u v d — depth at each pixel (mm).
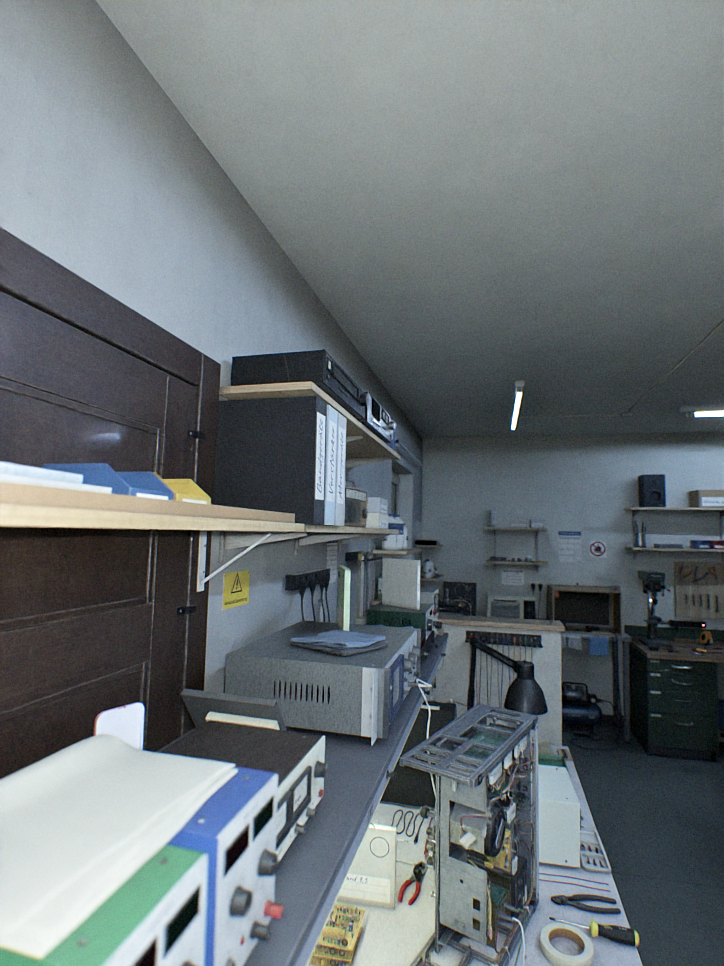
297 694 1111
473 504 5016
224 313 1380
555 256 1762
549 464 4873
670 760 3743
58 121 839
